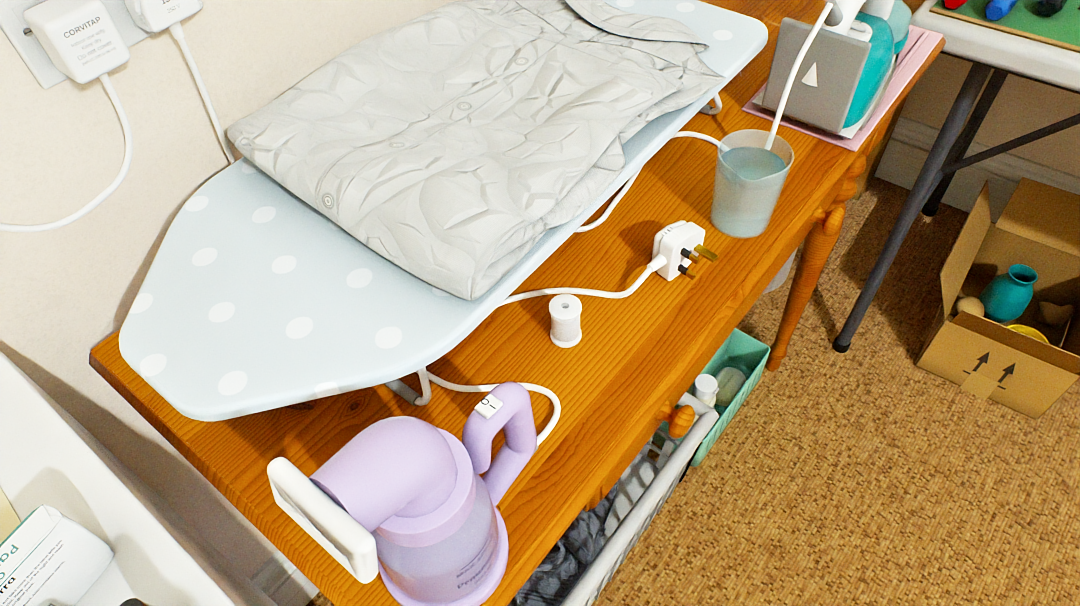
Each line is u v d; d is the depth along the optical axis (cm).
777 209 72.4
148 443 80.5
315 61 73.9
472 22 73.9
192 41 62.7
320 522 34.8
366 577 35.1
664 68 69.0
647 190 75.3
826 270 162.6
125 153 59.6
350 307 53.6
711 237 70.5
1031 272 142.7
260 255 57.6
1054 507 125.8
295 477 36.0
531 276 68.7
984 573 119.6
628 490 131.3
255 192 62.5
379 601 50.5
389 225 53.7
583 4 76.5
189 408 48.9
